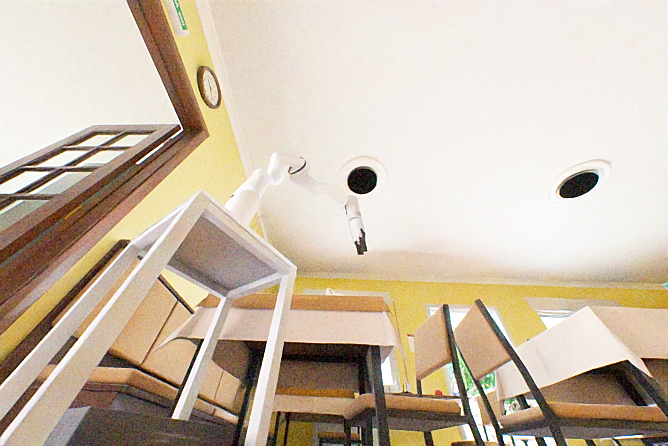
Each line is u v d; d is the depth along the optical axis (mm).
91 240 995
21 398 662
